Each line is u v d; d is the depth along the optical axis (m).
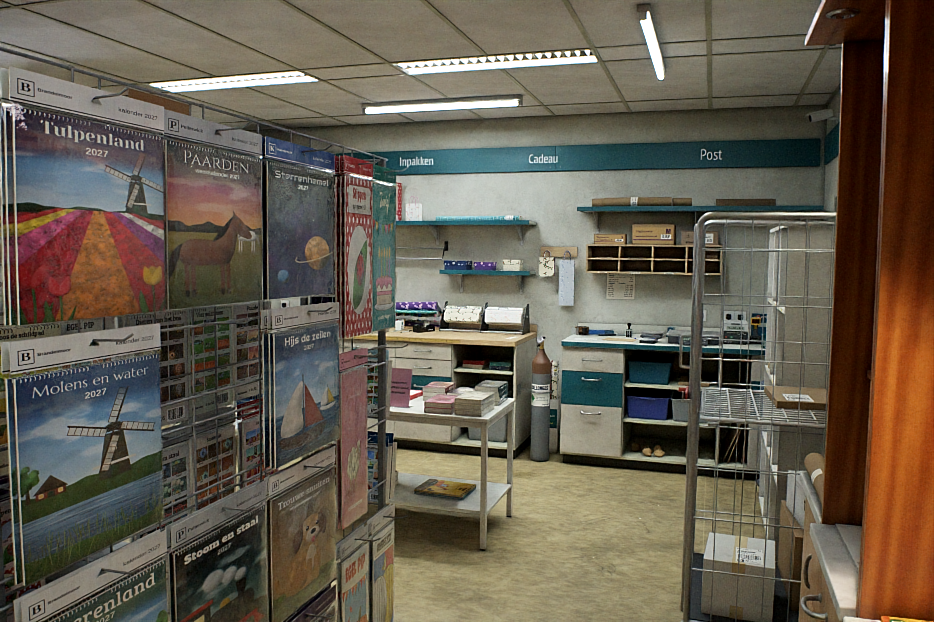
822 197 5.517
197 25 3.689
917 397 1.279
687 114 5.773
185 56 4.301
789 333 3.363
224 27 3.739
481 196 6.325
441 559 3.811
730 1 3.271
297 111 6.007
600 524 4.328
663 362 5.822
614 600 3.367
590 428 5.463
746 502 4.724
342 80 4.906
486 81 4.901
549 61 4.413
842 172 1.745
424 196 6.482
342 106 5.790
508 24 3.665
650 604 3.328
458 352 5.873
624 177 5.952
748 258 5.706
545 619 3.186
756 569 2.809
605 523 4.345
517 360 5.644
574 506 4.637
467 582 3.545
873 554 1.316
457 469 5.414
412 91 5.229
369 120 6.401
